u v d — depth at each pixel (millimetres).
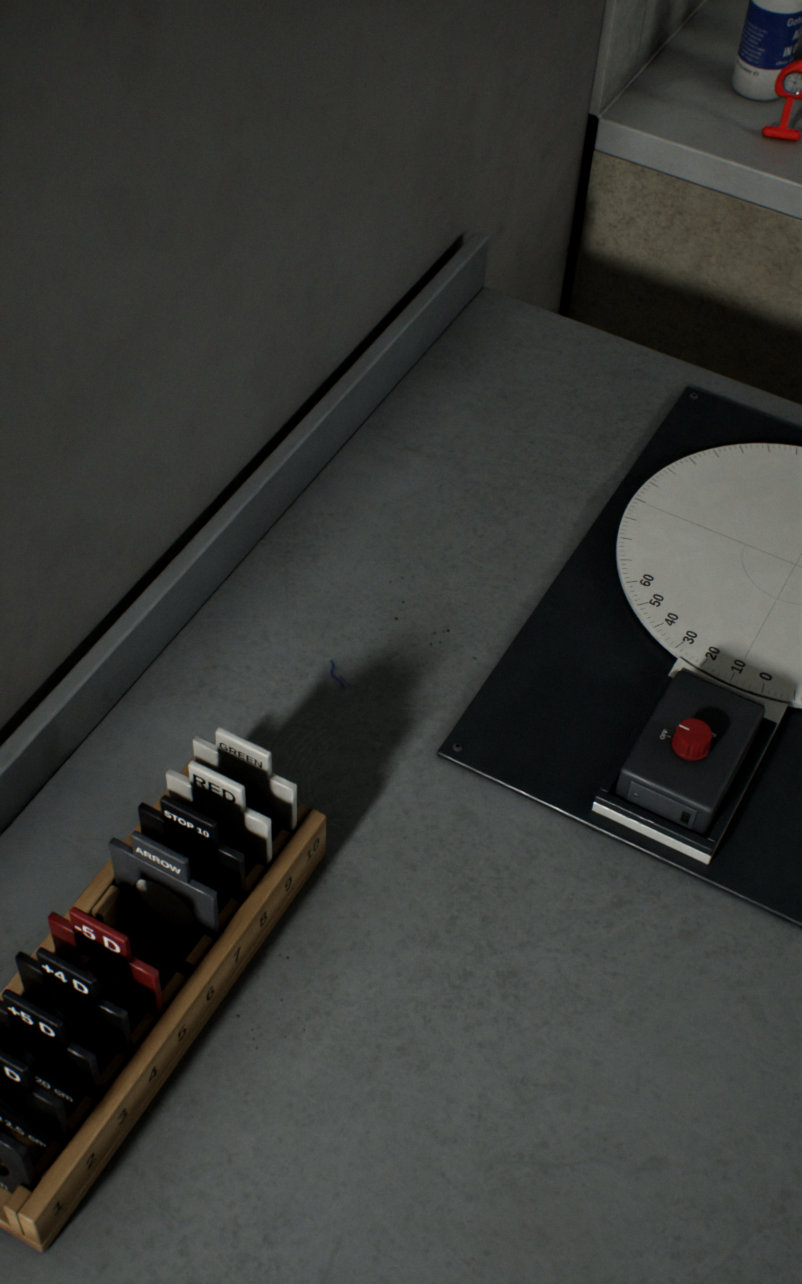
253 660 1243
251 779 1064
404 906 1103
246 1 1023
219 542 1256
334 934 1086
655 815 1135
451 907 1105
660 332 1884
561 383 1481
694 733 1128
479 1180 978
